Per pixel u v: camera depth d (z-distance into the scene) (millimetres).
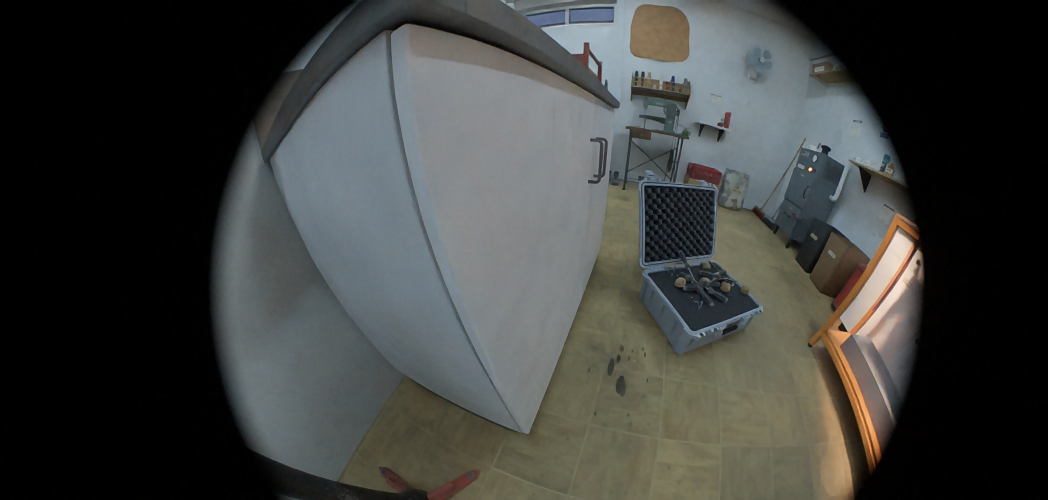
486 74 134
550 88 244
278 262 261
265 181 182
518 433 628
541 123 255
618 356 859
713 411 656
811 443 456
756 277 1287
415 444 550
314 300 373
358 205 159
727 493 427
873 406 323
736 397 684
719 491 440
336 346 448
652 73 1899
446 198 148
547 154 301
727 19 1059
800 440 483
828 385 619
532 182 280
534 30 134
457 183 154
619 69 1979
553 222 399
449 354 303
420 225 151
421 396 687
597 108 523
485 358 268
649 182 898
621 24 1551
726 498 416
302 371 332
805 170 1306
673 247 1031
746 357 818
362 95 85
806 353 785
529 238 315
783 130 1674
